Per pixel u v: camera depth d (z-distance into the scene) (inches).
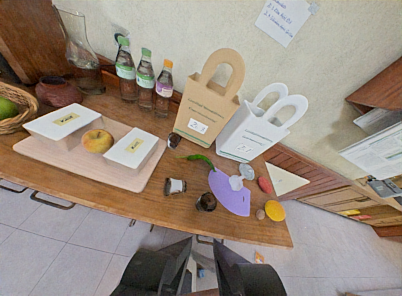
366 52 12.66
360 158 16.42
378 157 15.66
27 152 8.29
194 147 17.96
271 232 13.54
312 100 18.10
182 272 2.91
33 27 10.36
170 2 12.67
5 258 19.41
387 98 12.29
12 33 9.19
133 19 14.24
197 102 13.47
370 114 14.58
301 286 39.11
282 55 14.65
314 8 11.13
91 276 23.22
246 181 17.78
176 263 2.43
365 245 72.26
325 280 44.12
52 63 13.19
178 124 16.58
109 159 9.28
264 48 14.46
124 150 10.19
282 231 14.28
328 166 29.45
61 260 22.78
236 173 18.04
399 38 11.13
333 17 11.28
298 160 28.65
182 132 17.65
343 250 60.38
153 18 13.93
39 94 11.23
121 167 9.97
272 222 14.60
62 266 22.29
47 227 24.96
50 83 11.66
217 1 12.08
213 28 13.85
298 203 72.23
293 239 52.10
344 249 61.25
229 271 2.25
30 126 8.03
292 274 40.97
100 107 15.28
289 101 11.11
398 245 94.10
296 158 27.55
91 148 9.24
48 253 22.54
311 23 11.99
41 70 12.38
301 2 11.00
